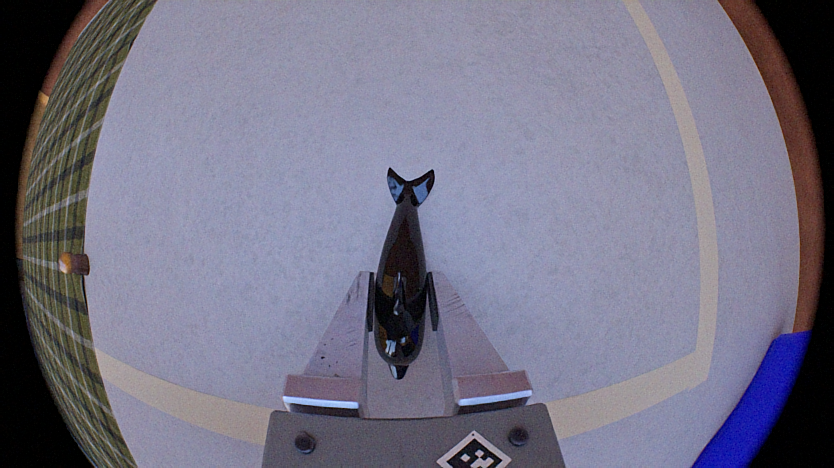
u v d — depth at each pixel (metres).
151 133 0.192
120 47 0.208
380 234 0.186
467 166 0.191
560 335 0.180
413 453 0.069
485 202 0.189
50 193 0.182
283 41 0.201
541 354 0.179
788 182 0.206
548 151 0.193
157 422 0.163
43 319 0.156
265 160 0.190
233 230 0.184
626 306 0.183
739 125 0.207
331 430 0.073
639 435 0.170
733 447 0.106
